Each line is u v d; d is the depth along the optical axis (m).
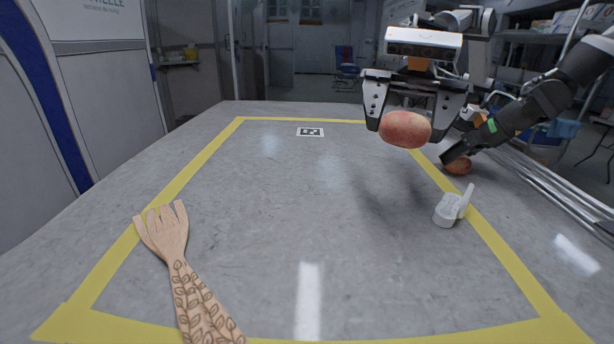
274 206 0.344
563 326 0.172
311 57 10.304
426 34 0.239
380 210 0.344
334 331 0.187
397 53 0.264
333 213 0.334
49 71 0.578
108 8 0.793
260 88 4.132
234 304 0.205
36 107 0.542
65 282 0.194
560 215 0.335
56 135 0.632
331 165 0.471
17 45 0.489
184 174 0.417
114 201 0.331
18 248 0.221
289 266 0.249
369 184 0.410
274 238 0.286
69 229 0.264
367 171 0.454
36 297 0.174
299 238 0.288
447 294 0.218
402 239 0.291
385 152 0.544
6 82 0.446
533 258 0.254
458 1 8.333
